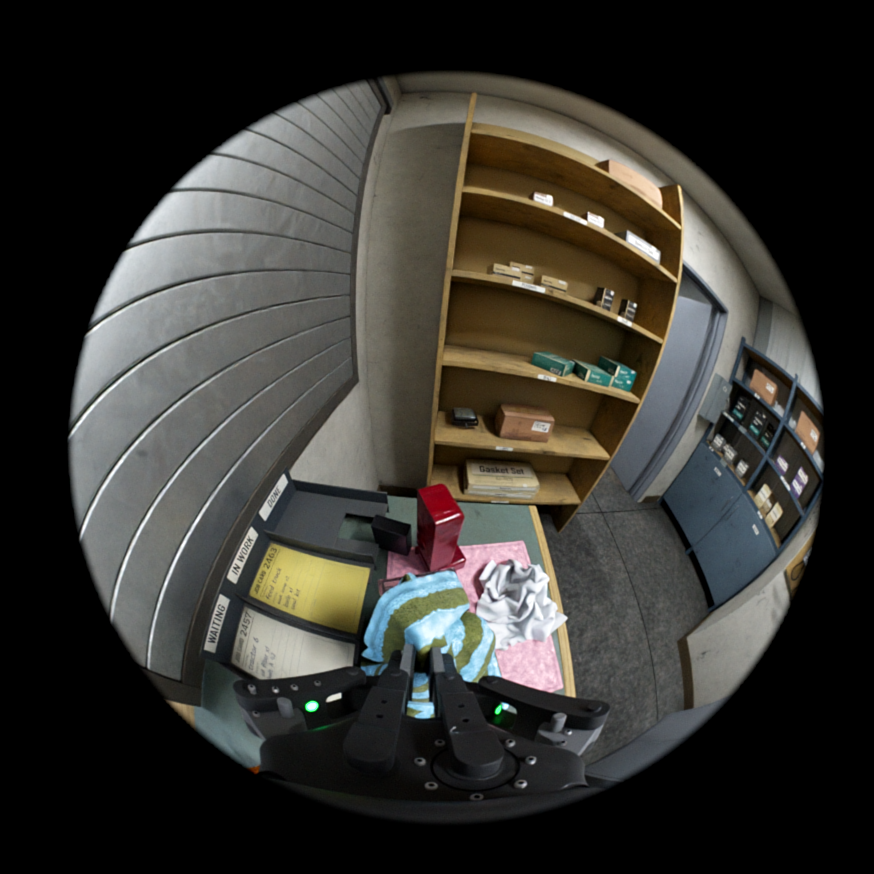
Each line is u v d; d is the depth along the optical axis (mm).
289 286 331
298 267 332
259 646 160
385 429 1299
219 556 221
